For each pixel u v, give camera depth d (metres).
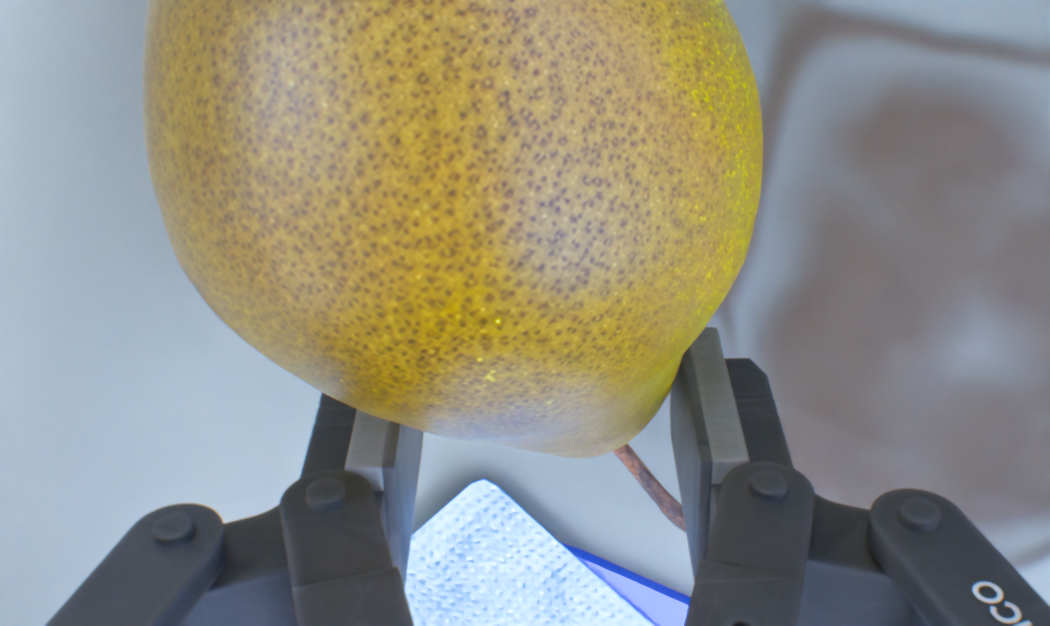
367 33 0.127
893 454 0.215
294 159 0.131
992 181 0.195
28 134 0.218
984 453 0.214
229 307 0.149
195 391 0.233
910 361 0.208
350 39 0.127
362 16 0.127
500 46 0.129
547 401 0.148
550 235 0.132
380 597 0.139
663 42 0.139
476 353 0.138
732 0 0.192
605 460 0.225
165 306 0.227
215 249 0.142
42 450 0.244
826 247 0.203
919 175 0.197
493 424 0.152
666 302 0.146
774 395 0.216
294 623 0.161
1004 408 0.209
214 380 0.232
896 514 0.158
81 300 0.229
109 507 0.246
